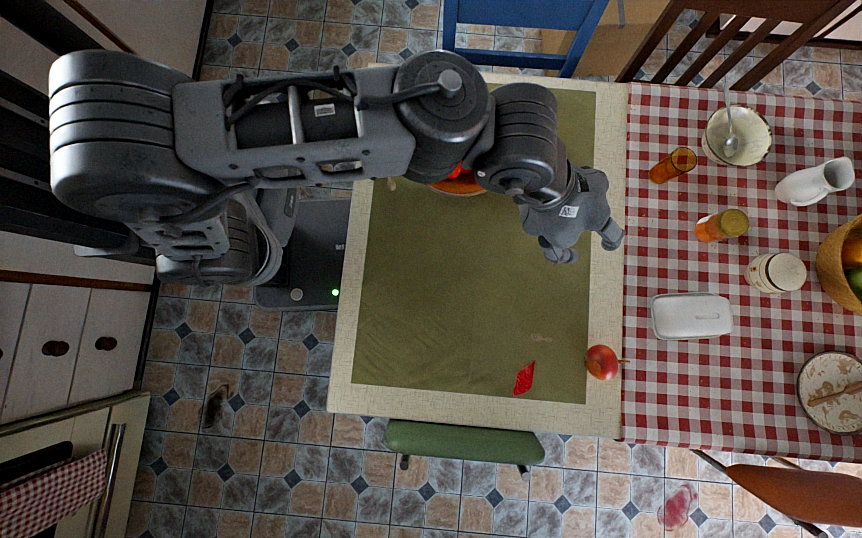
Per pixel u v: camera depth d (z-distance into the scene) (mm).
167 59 1439
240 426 1479
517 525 1432
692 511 1440
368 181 835
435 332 790
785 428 762
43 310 1065
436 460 1463
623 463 1463
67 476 1048
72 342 1159
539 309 797
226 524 1431
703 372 779
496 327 791
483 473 1457
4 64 922
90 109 198
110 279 1274
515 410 770
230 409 1488
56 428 1068
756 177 836
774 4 777
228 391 1497
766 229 820
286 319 1536
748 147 821
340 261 1314
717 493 1449
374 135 227
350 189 1612
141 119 207
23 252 1001
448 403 771
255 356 1516
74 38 475
